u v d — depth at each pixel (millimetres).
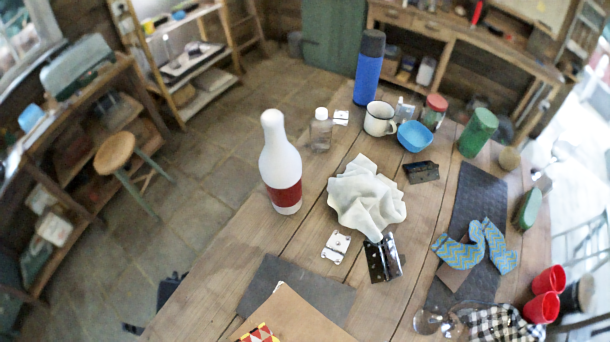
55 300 843
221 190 1503
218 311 401
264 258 467
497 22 1356
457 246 456
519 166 609
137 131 1471
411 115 699
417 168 590
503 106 1819
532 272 389
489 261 431
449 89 2103
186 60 1753
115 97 1315
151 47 1594
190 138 1812
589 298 529
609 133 1908
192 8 1517
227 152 1708
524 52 1131
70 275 1004
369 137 695
